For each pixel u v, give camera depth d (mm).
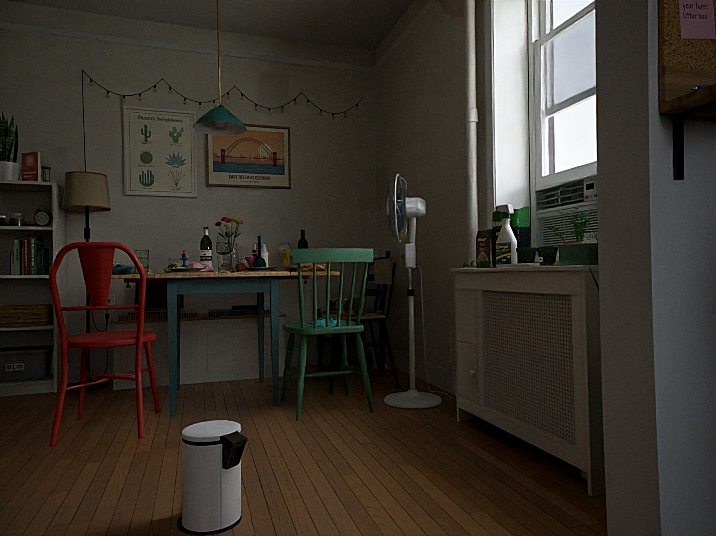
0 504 1730
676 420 905
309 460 2044
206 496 1483
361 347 2760
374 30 4033
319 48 4235
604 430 1003
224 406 2908
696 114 913
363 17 3828
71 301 3665
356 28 3995
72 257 3671
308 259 2599
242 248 4021
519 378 2074
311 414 2706
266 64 4103
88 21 3732
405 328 3806
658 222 902
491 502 1656
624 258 950
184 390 3336
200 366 3560
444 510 1607
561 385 1841
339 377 3651
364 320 3268
